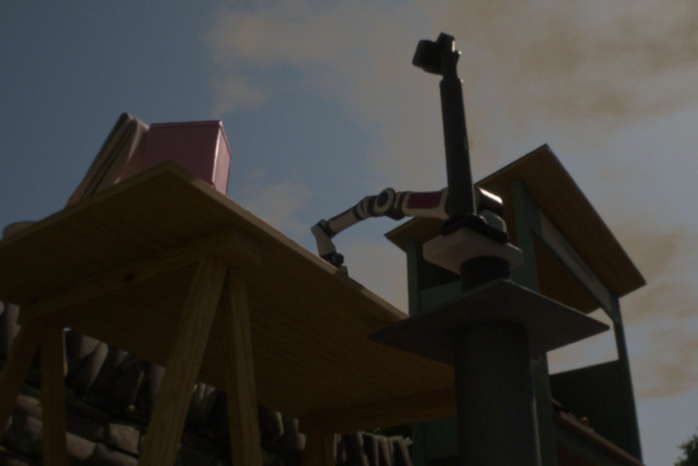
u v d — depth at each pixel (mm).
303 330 1567
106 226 1195
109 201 1129
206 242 1205
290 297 1426
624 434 3532
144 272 1264
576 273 3293
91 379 2285
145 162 1246
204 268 1162
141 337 1610
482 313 1392
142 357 1719
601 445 2849
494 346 1398
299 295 1418
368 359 1716
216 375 1820
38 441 2036
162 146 1261
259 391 1926
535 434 1342
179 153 1251
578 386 3780
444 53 1732
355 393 1936
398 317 1510
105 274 1328
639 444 3457
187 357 1065
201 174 1227
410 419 1984
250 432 1129
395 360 1723
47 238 1229
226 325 1178
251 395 1157
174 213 1161
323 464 2073
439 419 2701
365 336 1595
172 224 1190
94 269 1328
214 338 1609
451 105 1633
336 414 2059
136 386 2422
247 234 1206
